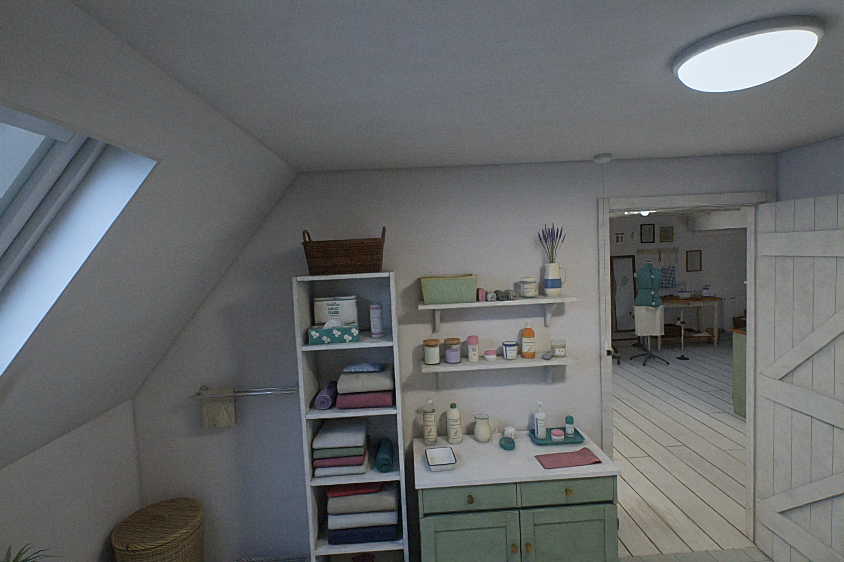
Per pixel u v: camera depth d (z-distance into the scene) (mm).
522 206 2302
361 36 859
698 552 2467
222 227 1842
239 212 1896
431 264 2303
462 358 2315
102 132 936
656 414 4429
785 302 2212
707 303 6864
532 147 1921
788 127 1778
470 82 1126
